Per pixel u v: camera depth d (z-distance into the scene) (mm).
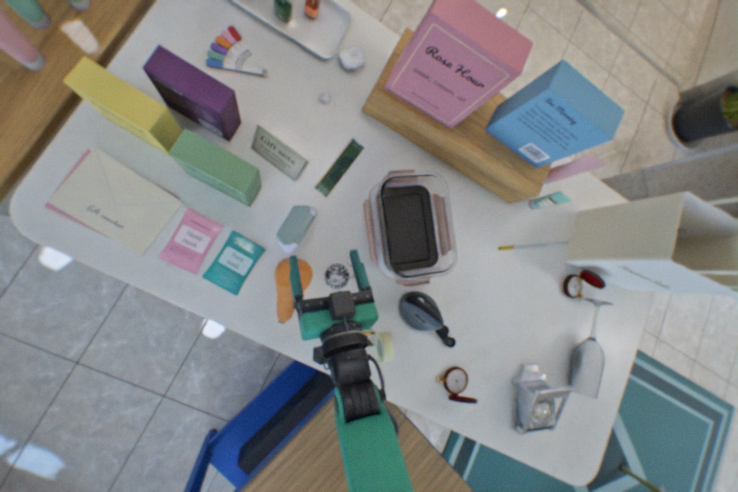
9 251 1131
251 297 616
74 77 459
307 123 662
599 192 848
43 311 1146
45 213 541
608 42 1903
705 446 1908
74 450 1147
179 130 560
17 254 1136
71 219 549
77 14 578
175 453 1224
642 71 1959
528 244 776
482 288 743
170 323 1244
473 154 656
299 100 660
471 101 549
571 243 807
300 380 1209
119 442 1181
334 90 680
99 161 562
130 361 1204
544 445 761
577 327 805
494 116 652
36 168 542
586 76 1846
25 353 1127
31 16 532
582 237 785
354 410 417
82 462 1151
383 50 714
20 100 550
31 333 1134
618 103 1896
